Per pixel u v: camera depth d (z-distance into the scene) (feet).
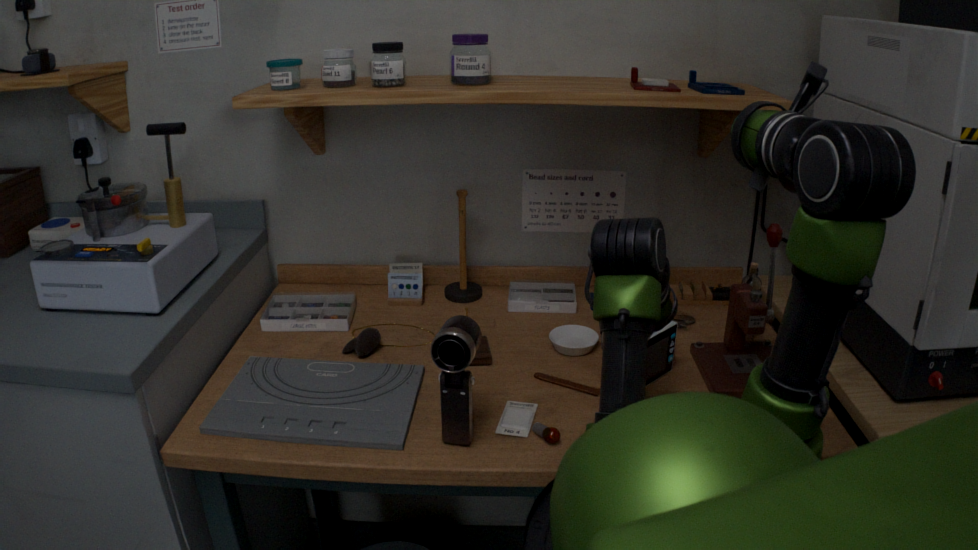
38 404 2.851
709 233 4.665
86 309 3.246
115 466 2.957
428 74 4.327
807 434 1.775
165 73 4.319
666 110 4.383
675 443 0.808
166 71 4.314
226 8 4.175
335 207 4.635
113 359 2.842
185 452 2.867
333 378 3.457
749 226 4.643
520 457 2.928
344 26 4.223
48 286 3.202
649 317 2.402
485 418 3.213
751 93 3.801
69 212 4.548
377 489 3.104
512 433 3.072
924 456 0.670
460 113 4.411
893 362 3.078
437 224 4.669
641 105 3.598
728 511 0.619
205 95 4.373
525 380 3.540
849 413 3.148
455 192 4.591
